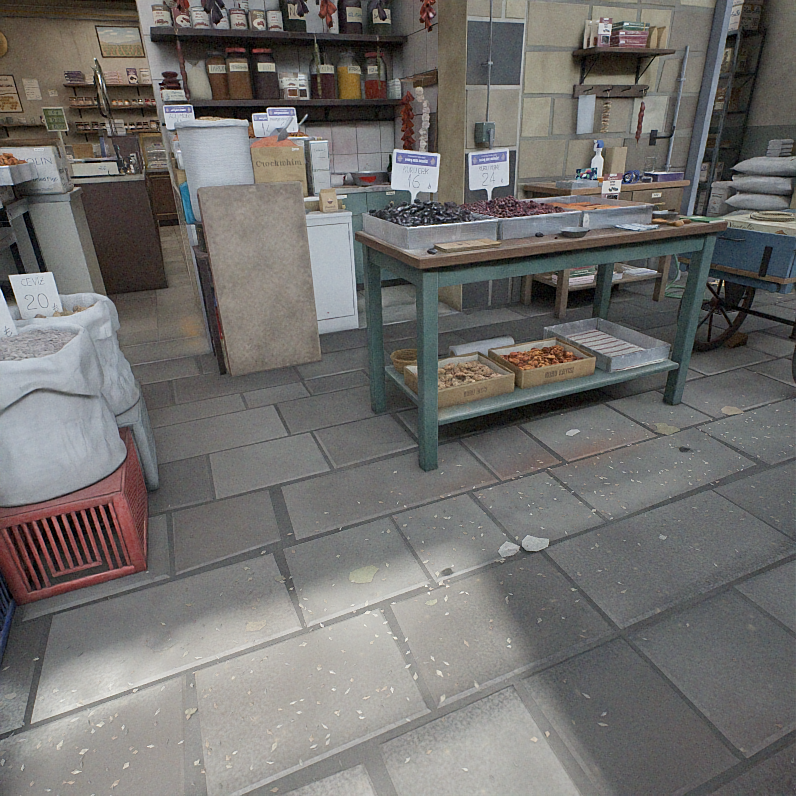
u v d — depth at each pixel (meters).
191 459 2.100
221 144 2.450
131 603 1.448
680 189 3.497
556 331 2.600
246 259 2.652
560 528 1.667
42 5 8.311
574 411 2.362
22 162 2.400
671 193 3.456
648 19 3.454
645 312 3.605
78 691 1.219
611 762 1.045
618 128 3.675
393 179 1.975
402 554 1.586
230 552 1.616
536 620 1.356
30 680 1.250
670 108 3.780
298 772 1.052
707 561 1.522
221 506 1.823
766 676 1.201
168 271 5.228
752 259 2.216
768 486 1.828
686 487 1.837
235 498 1.861
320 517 1.753
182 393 2.657
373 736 1.110
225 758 1.076
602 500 1.788
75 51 8.669
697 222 2.050
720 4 3.573
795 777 1.013
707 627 1.323
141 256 4.455
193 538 1.679
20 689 1.226
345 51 3.936
